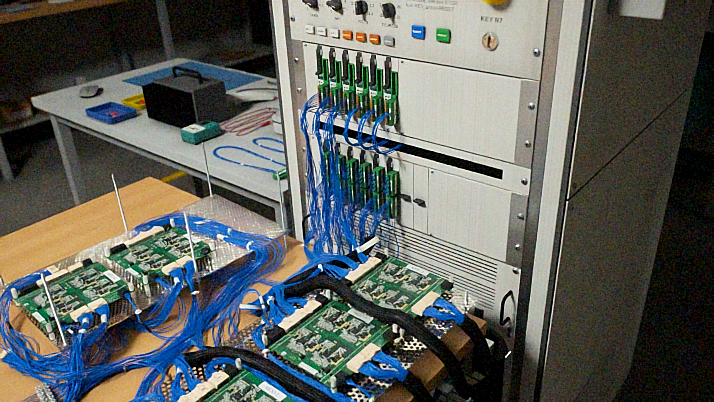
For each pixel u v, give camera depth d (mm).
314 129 1174
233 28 5074
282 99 1203
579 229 976
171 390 759
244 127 1719
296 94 1172
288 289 934
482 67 890
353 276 956
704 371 1921
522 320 1030
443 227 1059
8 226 2924
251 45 5099
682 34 1150
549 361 1052
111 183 3306
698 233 2639
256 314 950
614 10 795
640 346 2032
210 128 1635
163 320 969
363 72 1037
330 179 1178
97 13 4161
